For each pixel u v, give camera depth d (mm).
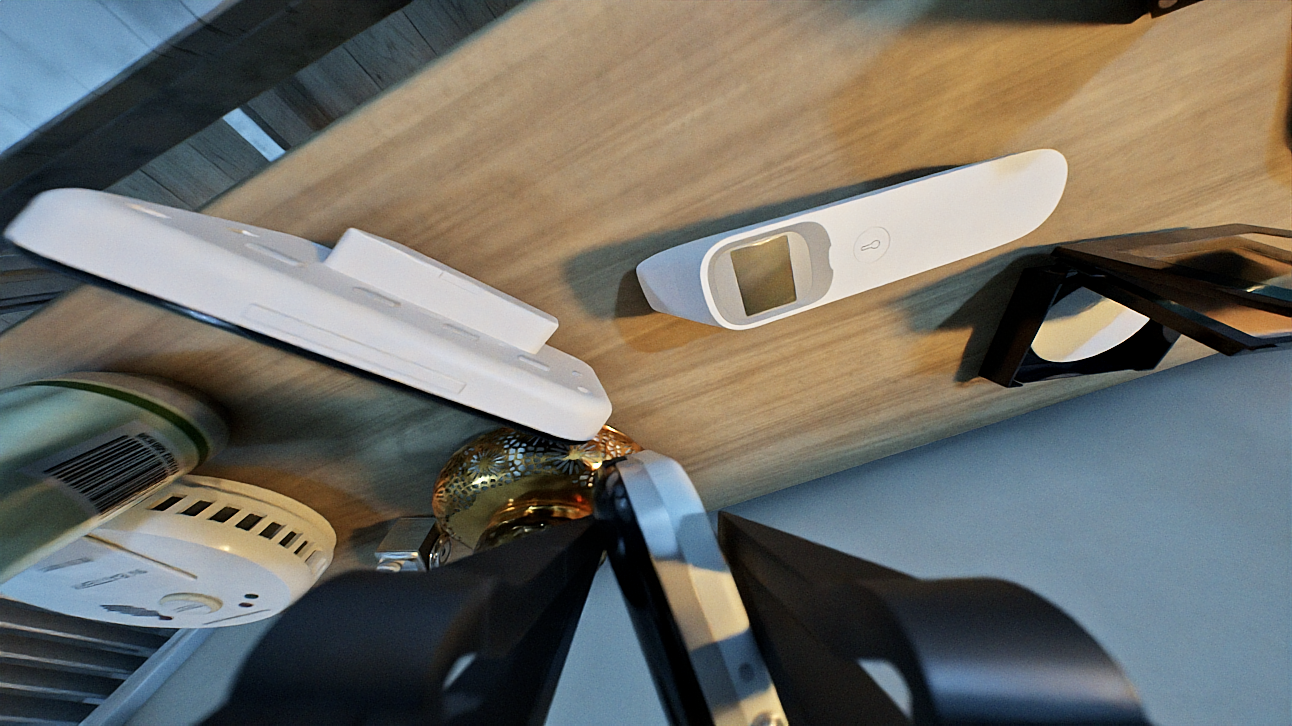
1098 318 174
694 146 127
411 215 133
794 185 137
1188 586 147
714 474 232
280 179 124
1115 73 124
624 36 109
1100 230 156
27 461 115
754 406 200
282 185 125
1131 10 114
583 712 198
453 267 145
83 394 136
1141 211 152
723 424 206
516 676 65
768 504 263
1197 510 165
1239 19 118
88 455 126
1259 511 157
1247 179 148
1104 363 191
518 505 160
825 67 117
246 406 176
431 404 183
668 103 119
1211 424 191
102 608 201
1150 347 182
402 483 215
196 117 179
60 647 411
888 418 214
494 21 109
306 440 191
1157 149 139
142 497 144
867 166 135
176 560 181
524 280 150
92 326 148
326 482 210
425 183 127
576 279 151
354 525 234
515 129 120
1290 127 138
